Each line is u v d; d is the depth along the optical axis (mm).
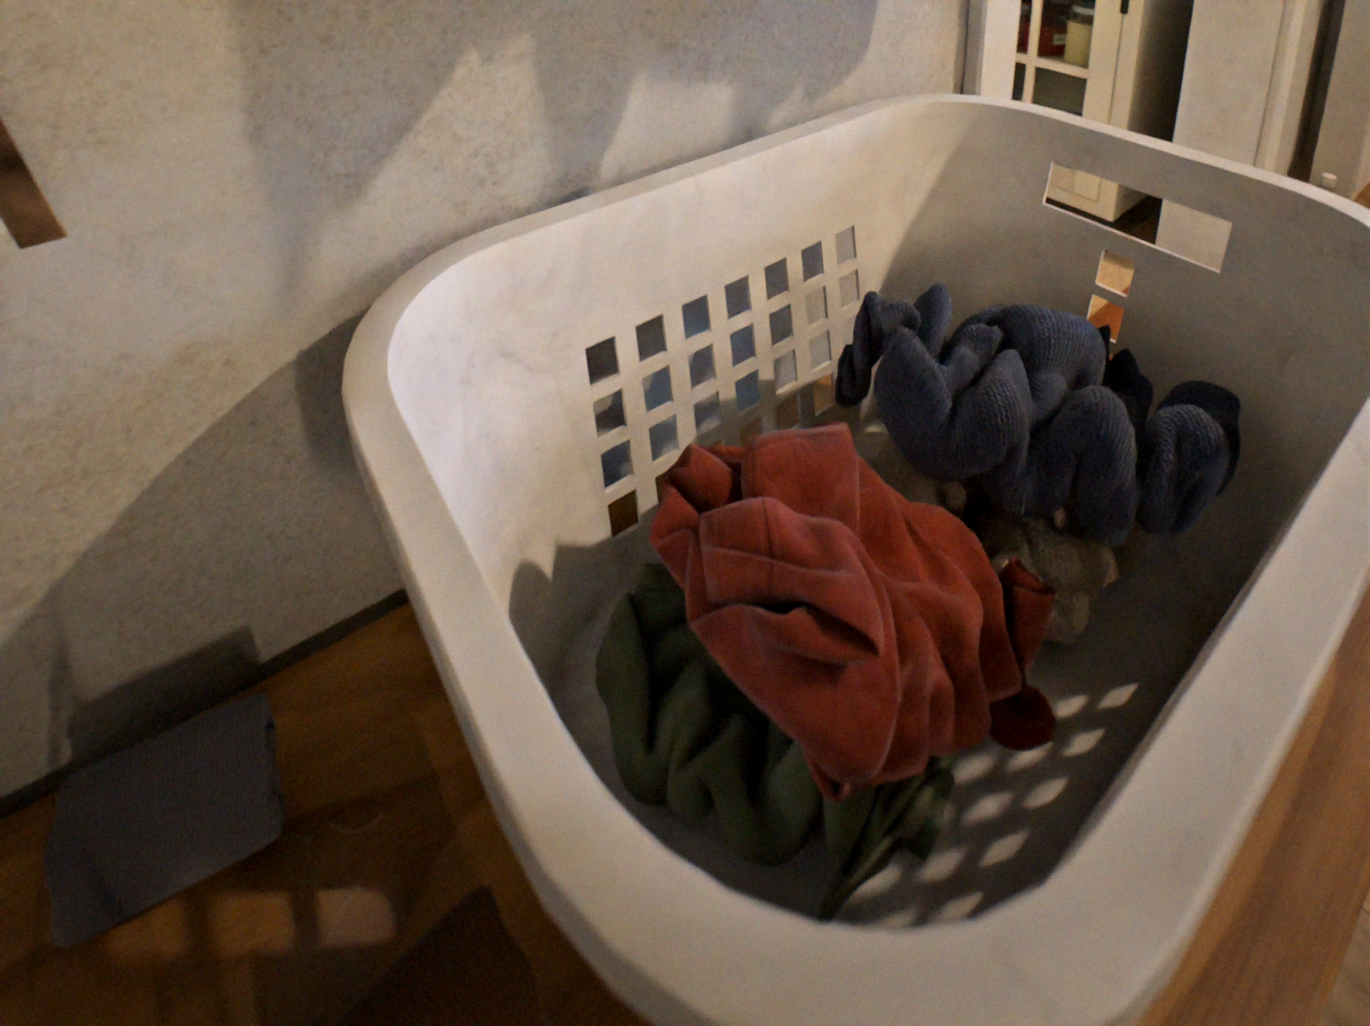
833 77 575
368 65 376
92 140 314
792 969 127
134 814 286
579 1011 263
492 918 255
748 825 283
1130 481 342
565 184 455
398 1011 232
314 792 334
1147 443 405
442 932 253
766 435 343
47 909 291
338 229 382
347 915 291
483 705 173
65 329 320
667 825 316
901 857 301
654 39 473
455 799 331
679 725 316
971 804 318
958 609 303
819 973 126
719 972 127
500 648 186
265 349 371
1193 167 439
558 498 400
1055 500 364
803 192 500
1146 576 415
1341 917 273
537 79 431
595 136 461
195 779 298
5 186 255
